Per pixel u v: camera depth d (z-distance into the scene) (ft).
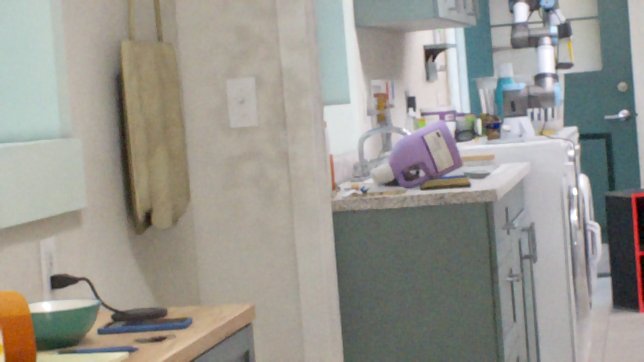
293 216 12.436
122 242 10.921
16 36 9.904
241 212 12.558
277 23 12.414
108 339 8.760
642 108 32.775
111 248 10.692
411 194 15.694
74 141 9.952
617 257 27.796
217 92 12.535
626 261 27.509
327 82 19.657
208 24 12.516
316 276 12.430
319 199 12.470
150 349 8.279
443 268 15.670
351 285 15.850
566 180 20.347
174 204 11.433
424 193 15.688
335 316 12.766
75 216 10.070
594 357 23.394
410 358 15.784
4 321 7.242
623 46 31.983
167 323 8.948
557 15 20.972
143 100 10.869
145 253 11.394
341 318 15.888
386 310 15.800
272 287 12.548
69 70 10.145
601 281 31.740
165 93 11.380
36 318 8.435
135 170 10.755
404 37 24.497
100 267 10.456
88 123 10.421
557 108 23.927
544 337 20.100
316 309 12.446
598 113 32.134
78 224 10.113
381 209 15.748
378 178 16.433
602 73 32.057
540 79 20.276
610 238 27.972
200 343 8.616
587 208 22.603
